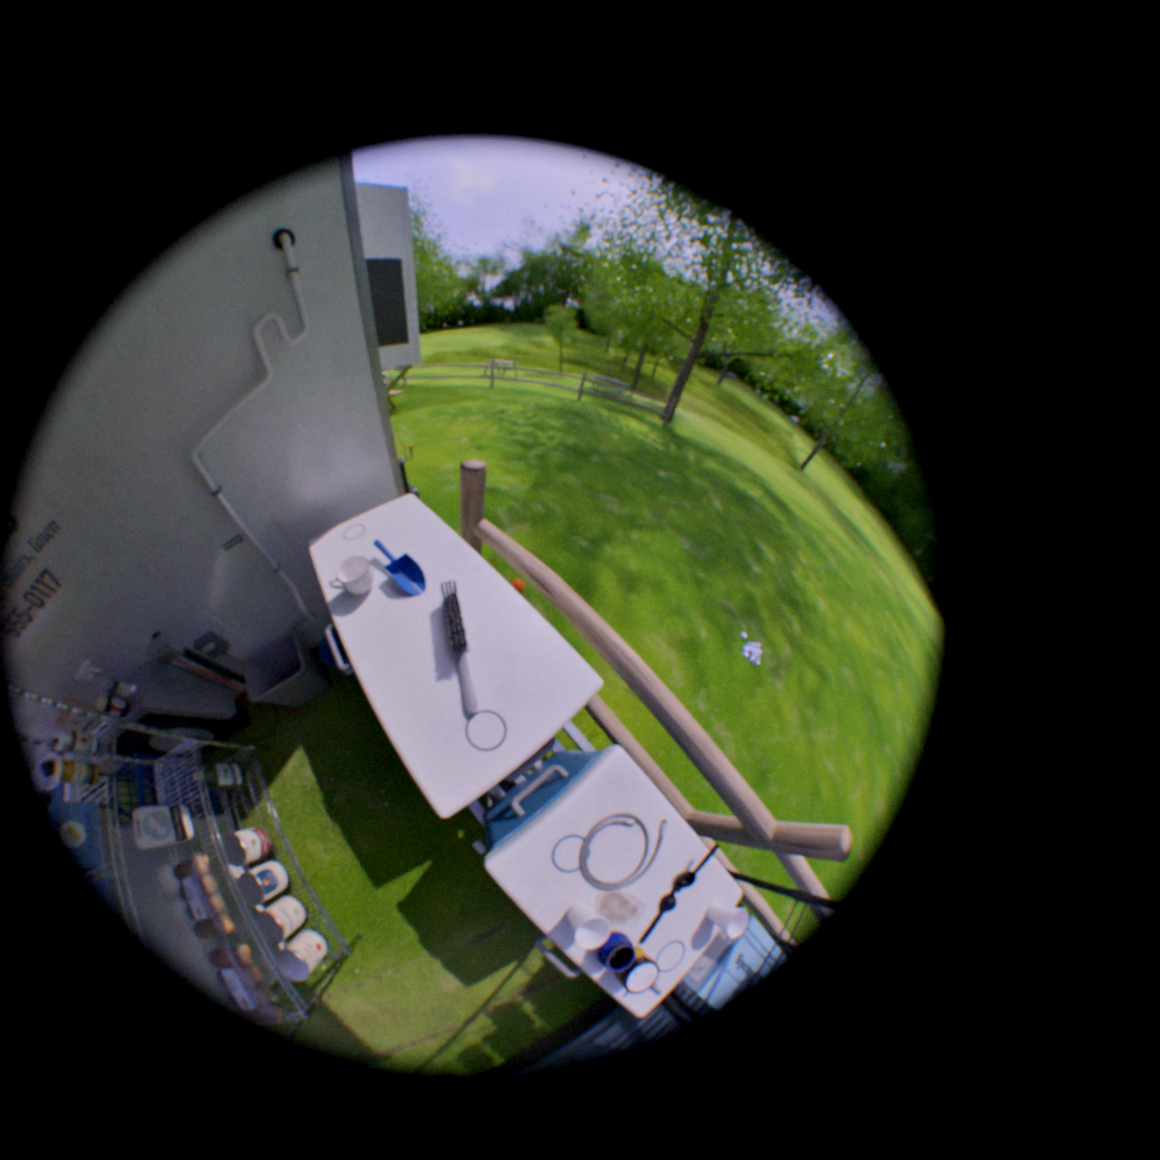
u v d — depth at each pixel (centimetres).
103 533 29.0
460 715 46.5
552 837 35.4
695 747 47.2
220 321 22.0
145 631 54.6
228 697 92.4
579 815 37.5
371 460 82.6
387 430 76.8
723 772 41.2
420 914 66.2
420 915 65.8
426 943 56.5
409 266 53.1
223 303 19.2
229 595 78.0
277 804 89.7
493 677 50.8
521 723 45.4
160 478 36.5
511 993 38.7
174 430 32.2
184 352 21.4
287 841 72.4
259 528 71.4
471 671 51.6
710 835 46.9
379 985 39.1
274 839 78.3
